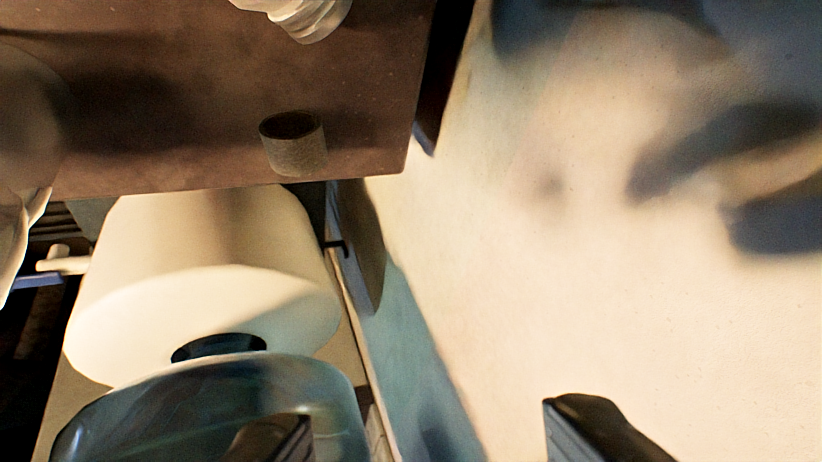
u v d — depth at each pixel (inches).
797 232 4.98
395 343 22.58
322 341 21.36
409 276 18.80
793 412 5.27
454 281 14.33
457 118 12.53
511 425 12.01
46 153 9.44
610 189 7.51
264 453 2.75
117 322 15.23
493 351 12.41
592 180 7.88
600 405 2.98
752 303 5.55
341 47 9.73
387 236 21.21
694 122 5.94
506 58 9.86
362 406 29.00
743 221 5.52
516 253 10.58
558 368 9.62
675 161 6.29
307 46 9.47
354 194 26.95
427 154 15.01
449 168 13.50
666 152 6.40
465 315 13.88
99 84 8.73
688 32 5.85
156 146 10.13
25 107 8.62
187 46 8.71
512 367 11.52
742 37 5.24
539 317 10.03
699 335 6.30
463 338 14.28
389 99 11.18
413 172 16.56
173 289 15.10
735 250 5.66
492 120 10.78
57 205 27.44
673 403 6.89
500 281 11.49
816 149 4.70
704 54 5.69
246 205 19.13
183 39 8.59
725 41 5.43
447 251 14.54
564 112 8.32
